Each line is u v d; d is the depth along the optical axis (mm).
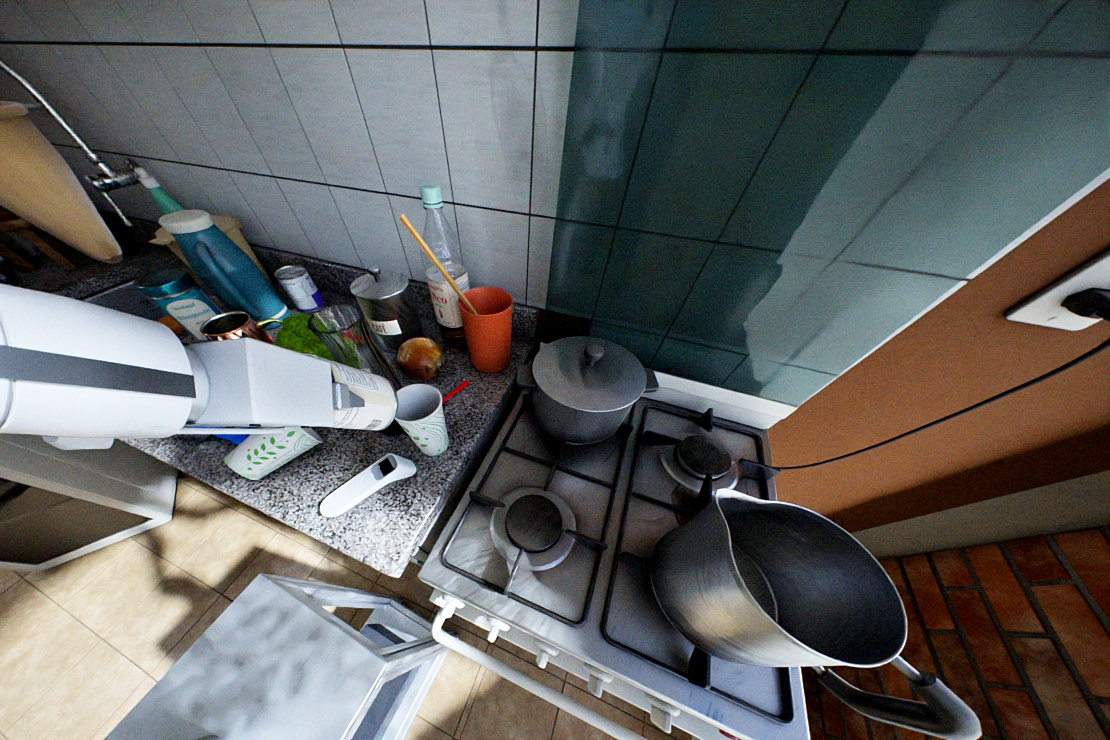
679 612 290
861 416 501
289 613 474
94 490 1032
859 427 518
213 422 176
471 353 550
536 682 436
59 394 120
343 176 511
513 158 398
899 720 209
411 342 532
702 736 375
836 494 664
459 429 491
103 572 1160
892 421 488
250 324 511
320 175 526
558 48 311
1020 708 504
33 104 277
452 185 454
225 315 522
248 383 164
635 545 403
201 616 1074
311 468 444
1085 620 474
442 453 462
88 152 623
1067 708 464
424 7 323
